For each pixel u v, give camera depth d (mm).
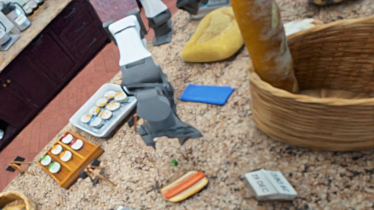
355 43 418
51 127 2362
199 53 742
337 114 361
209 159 593
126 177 699
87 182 772
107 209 674
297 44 452
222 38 691
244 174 531
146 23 2473
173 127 464
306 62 487
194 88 734
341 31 412
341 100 337
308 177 465
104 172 756
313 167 470
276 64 408
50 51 2288
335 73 489
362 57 432
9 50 2186
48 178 888
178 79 805
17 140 2591
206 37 712
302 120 413
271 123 493
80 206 733
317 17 648
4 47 2245
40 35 2147
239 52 727
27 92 2384
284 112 428
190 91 736
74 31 2320
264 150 536
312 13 664
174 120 471
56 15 2110
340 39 422
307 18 664
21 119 2508
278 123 473
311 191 451
